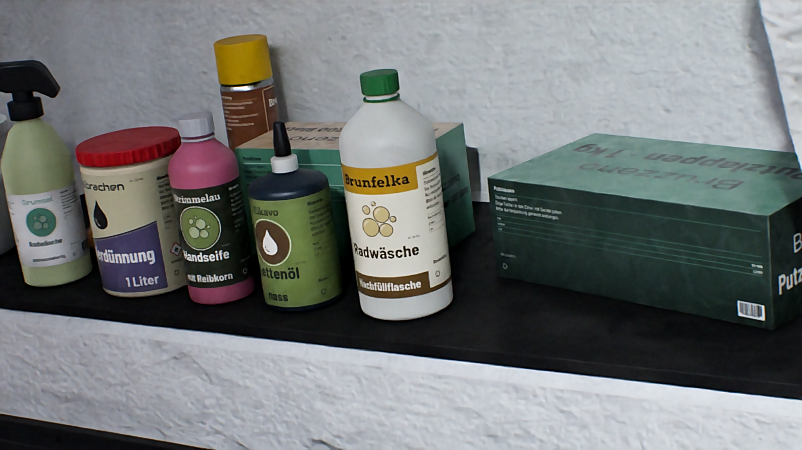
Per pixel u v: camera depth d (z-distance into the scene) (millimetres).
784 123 1416
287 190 1287
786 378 1058
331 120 1702
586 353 1149
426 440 1244
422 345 1214
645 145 1363
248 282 1379
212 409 1377
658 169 1278
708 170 1255
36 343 1475
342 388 1277
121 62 1845
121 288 1420
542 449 1189
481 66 1574
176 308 1379
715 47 1429
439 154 1418
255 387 1335
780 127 1419
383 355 1252
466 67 1585
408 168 1226
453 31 1579
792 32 772
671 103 1471
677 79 1460
